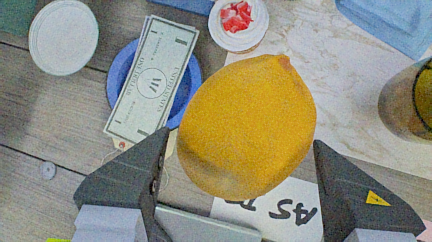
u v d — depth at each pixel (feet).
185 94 1.094
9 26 1.157
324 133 0.994
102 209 0.341
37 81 1.226
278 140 0.413
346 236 0.362
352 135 0.976
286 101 0.412
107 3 1.183
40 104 1.217
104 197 0.339
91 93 1.175
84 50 1.175
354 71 0.986
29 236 1.193
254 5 0.889
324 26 1.013
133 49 1.108
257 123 0.403
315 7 1.022
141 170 0.388
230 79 0.431
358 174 0.419
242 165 0.426
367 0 0.957
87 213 0.335
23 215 1.204
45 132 1.205
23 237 1.198
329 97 0.997
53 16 1.153
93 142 1.161
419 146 0.936
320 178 0.461
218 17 0.945
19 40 1.255
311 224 0.986
